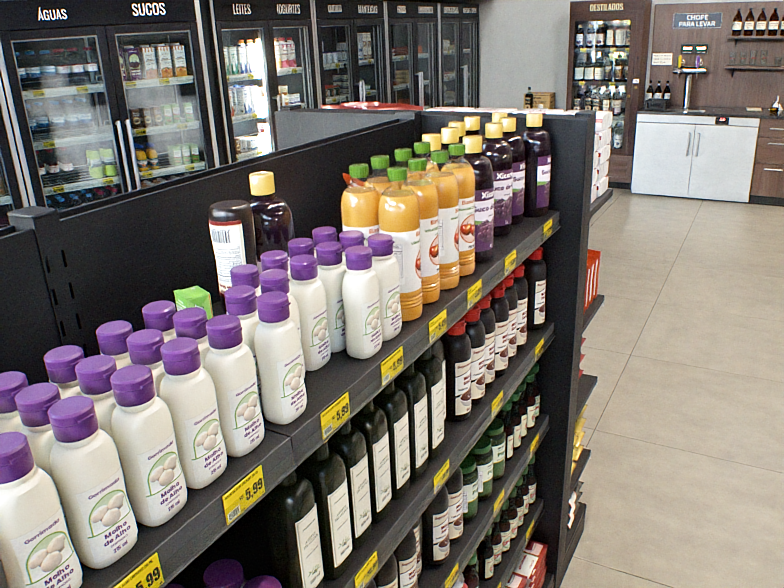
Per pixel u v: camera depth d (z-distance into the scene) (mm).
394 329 1059
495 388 1536
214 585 901
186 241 1161
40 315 935
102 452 594
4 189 3798
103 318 1031
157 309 783
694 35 7054
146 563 629
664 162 7067
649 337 4052
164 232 1114
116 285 1044
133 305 1080
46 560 555
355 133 1662
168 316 781
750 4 6697
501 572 1808
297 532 907
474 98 8478
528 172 1648
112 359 664
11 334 900
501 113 1659
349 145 1564
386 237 1014
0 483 520
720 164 6800
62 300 960
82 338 999
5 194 3837
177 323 755
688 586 2245
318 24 5374
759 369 3620
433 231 1144
